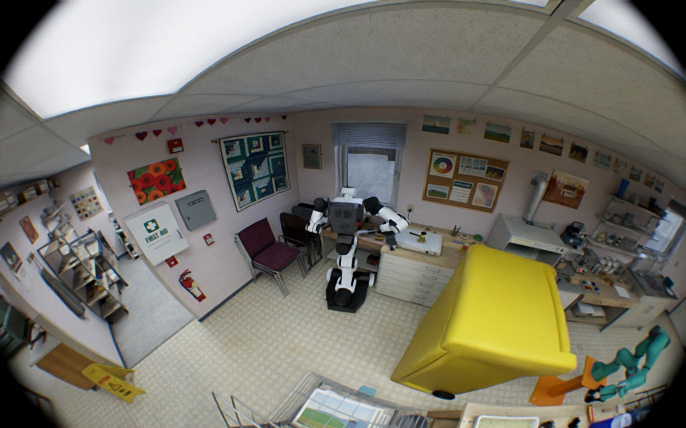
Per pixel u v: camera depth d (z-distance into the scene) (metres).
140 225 0.967
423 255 1.676
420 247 1.698
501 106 0.858
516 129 1.241
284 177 2.448
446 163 1.736
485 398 0.845
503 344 0.480
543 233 1.253
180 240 1.296
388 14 0.201
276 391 1.086
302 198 2.893
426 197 2.019
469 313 0.652
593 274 1.110
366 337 1.670
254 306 1.996
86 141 0.577
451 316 0.730
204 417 0.676
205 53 0.285
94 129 0.466
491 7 0.107
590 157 0.914
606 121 0.315
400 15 0.200
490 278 0.824
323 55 0.435
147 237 1.029
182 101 0.675
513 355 0.428
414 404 0.957
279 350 1.499
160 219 1.110
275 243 2.270
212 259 1.774
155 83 0.350
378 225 2.463
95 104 0.254
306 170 2.590
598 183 0.949
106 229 2.154
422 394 1.037
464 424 0.418
